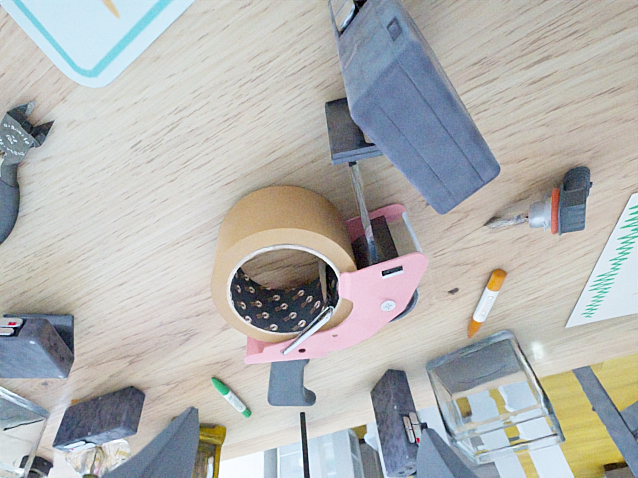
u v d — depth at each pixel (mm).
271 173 228
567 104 204
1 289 294
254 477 2091
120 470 76
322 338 268
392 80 98
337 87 192
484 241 277
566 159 229
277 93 193
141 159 217
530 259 294
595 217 264
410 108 104
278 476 2027
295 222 204
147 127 204
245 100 195
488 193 245
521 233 273
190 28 171
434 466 94
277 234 203
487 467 1964
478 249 283
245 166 223
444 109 104
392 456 383
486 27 175
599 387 870
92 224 251
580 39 181
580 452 2840
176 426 94
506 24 175
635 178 241
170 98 193
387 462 392
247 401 462
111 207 241
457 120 107
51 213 243
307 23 171
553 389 1989
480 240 276
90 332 342
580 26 176
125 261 277
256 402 465
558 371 437
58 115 197
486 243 279
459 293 322
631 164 233
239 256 214
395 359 401
